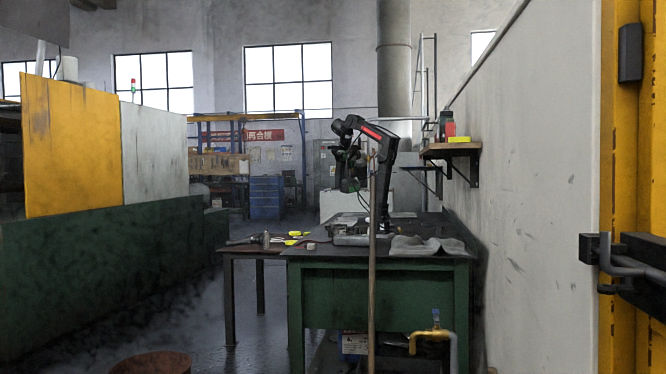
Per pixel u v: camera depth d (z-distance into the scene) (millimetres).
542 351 1016
